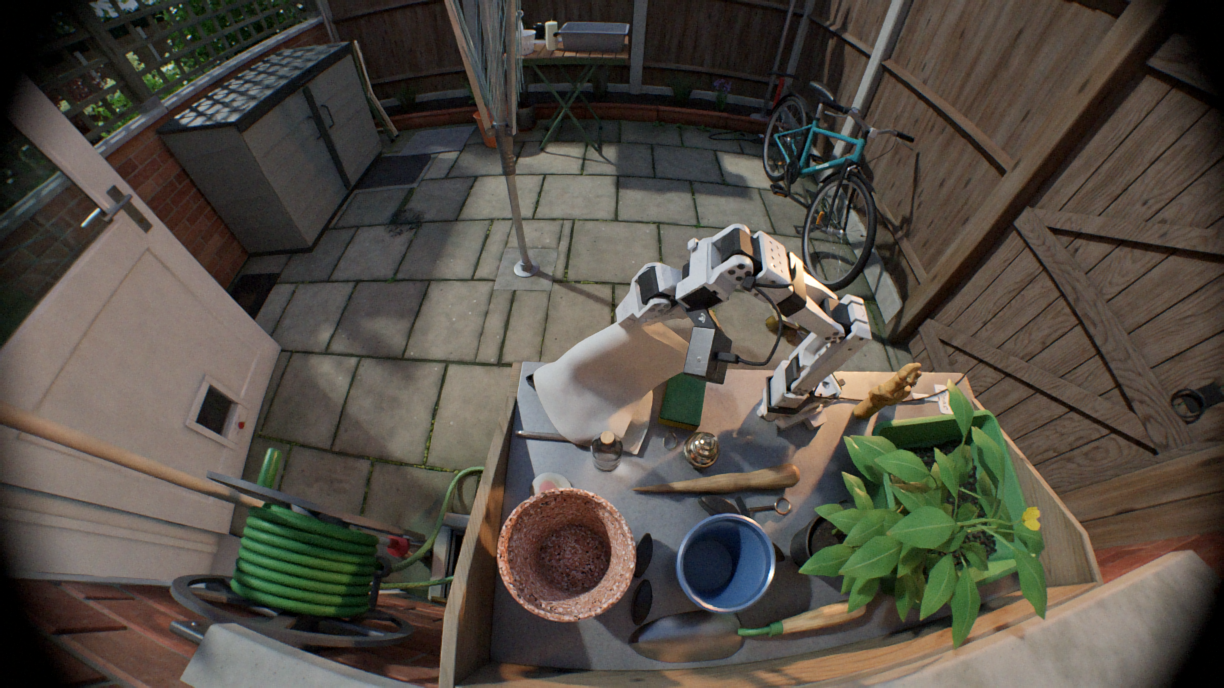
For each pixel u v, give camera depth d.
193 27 1.778
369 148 2.338
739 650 0.382
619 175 2.351
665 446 0.534
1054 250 0.807
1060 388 0.789
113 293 0.672
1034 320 0.914
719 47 2.591
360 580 0.382
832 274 1.958
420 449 1.356
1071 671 0.162
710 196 2.266
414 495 1.256
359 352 1.576
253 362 1.349
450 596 0.312
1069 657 0.171
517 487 0.496
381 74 2.673
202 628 0.222
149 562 0.711
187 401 0.960
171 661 0.162
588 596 0.375
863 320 0.346
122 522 0.651
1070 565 0.318
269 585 0.292
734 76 2.769
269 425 1.336
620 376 0.510
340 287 1.785
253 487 0.292
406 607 0.775
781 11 2.246
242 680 0.164
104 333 0.646
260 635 0.209
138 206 0.730
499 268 1.870
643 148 2.556
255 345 1.360
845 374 0.610
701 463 0.490
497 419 1.446
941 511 0.202
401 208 2.154
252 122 1.252
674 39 2.568
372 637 0.319
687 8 2.334
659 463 0.523
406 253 1.928
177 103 1.162
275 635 0.234
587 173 2.349
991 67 0.915
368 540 0.415
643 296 0.363
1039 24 0.679
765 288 0.316
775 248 0.324
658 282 0.353
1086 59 0.575
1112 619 0.183
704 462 0.489
